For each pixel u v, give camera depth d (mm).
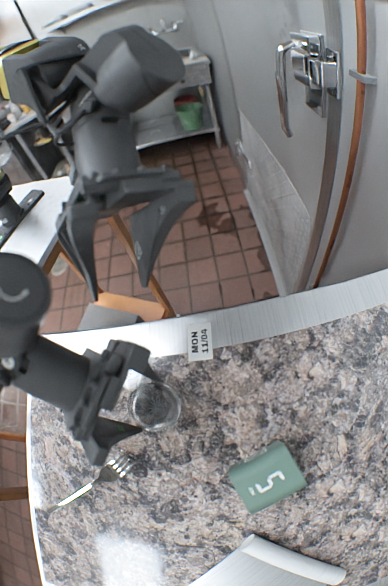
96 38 1514
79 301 1546
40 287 152
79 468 258
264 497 155
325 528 137
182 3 1282
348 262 500
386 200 302
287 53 423
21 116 1604
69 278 1673
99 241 1783
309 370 264
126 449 266
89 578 142
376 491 140
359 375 236
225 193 1722
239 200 1654
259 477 170
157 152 2246
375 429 189
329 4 182
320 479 182
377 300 277
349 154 345
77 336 378
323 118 421
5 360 166
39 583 468
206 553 159
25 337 140
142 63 135
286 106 431
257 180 1302
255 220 1531
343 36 212
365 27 147
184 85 1519
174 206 204
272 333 306
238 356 302
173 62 155
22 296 139
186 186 200
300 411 241
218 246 1498
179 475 234
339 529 128
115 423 255
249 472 176
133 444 269
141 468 248
